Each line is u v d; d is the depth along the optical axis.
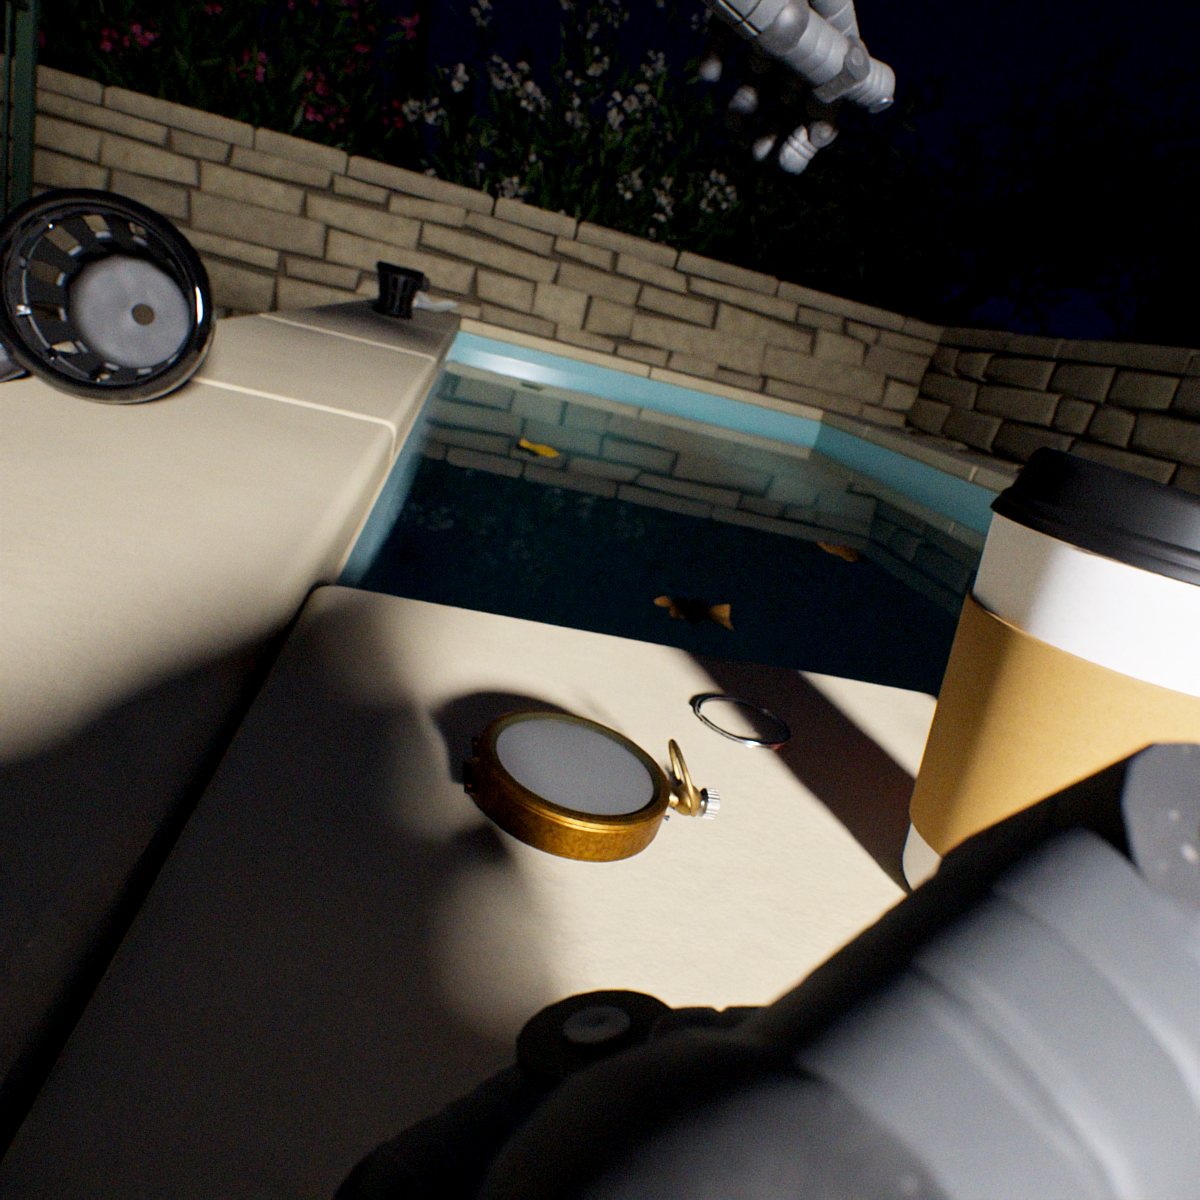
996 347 3.165
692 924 0.172
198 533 0.310
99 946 0.140
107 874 0.148
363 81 32.311
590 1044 0.069
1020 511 0.172
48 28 4.526
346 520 0.398
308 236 3.111
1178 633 0.152
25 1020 0.119
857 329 3.513
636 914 0.171
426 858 0.171
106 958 0.144
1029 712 0.169
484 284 3.256
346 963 0.141
